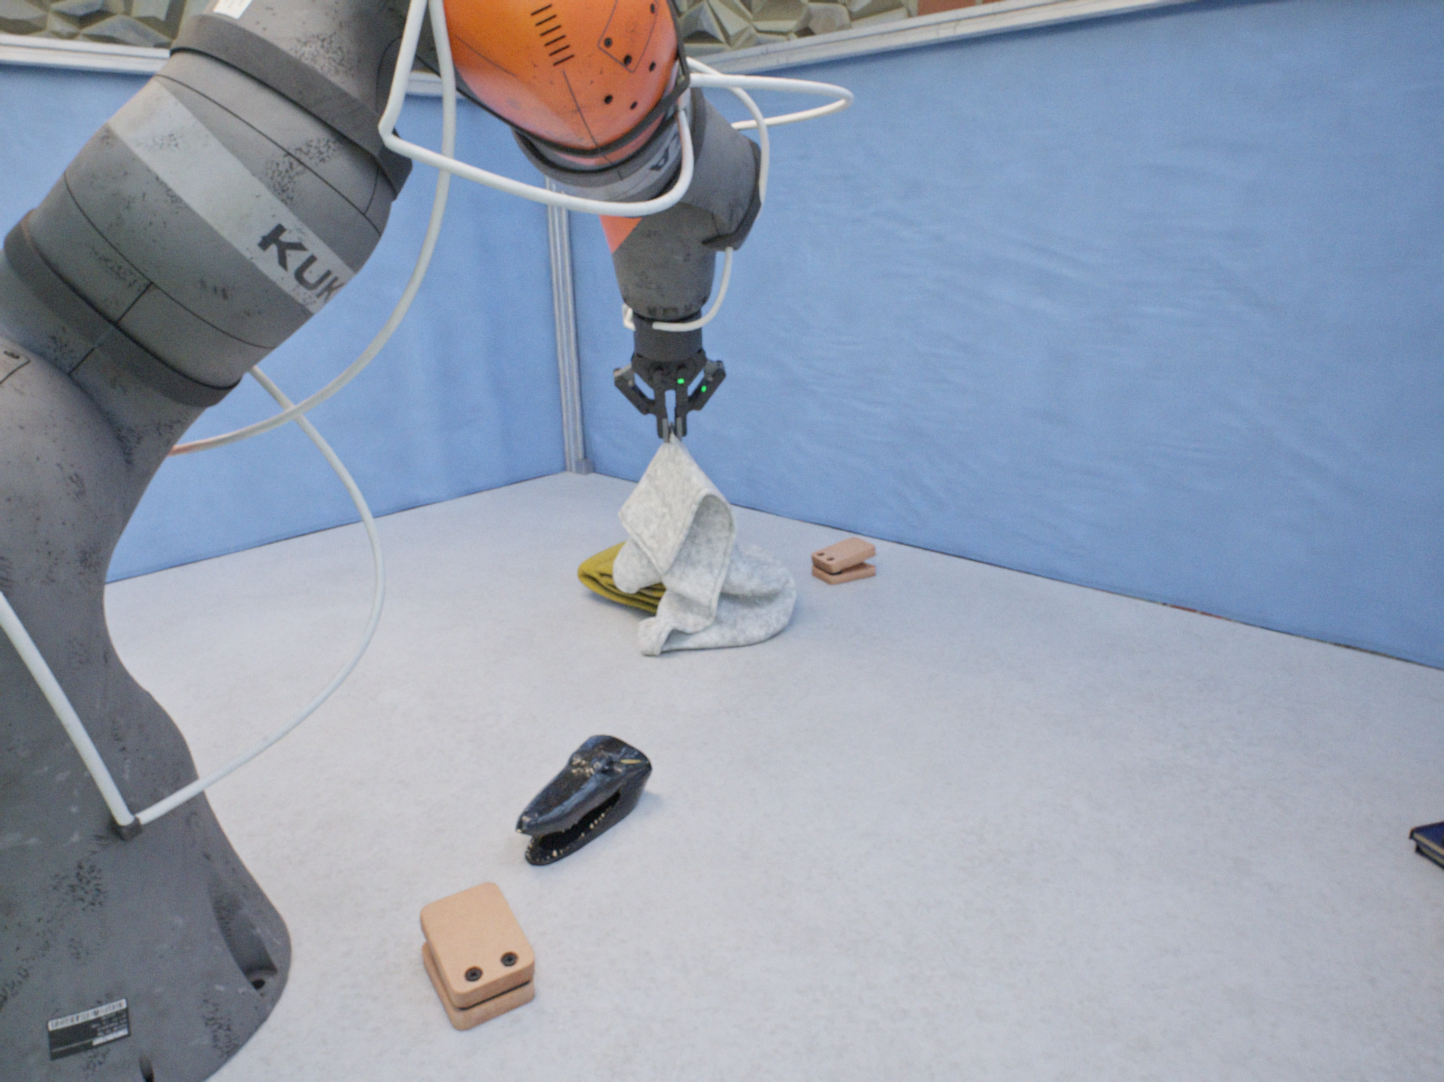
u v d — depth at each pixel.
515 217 1.824
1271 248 1.081
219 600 1.364
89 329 0.521
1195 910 0.709
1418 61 0.954
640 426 1.880
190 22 0.500
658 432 1.134
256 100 0.486
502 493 1.870
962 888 0.739
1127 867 0.757
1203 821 0.811
